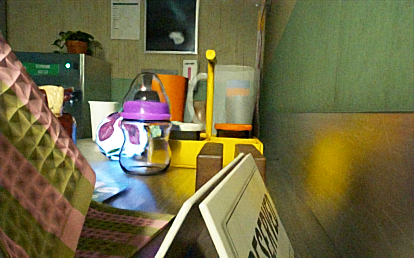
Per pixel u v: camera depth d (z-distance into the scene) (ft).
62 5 8.183
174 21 7.751
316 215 0.940
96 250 0.663
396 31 0.637
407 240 0.427
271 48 4.569
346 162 0.683
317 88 1.314
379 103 0.691
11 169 0.392
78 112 7.523
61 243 0.424
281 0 3.364
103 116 2.701
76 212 0.469
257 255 0.404
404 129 0.444
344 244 0.677
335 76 1.051
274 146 2.441
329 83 1.124
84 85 6.839
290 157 1.533
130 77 8.036
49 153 0.452
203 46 7.746
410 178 0.423
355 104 0.842
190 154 1.676
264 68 6.526
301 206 1.070
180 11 7.719
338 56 1.031
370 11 0.782
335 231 0.744
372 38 0.755
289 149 1.581
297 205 1.079
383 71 0.682
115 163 1.744
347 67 0.929
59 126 0.491
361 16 0.842
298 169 1.287
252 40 7.581
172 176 1.456
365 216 0.567
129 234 0.749
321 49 1.286
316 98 1.322
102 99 7.681
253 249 0.398
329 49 1.155
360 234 0.589
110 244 0.693
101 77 7.587
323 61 1.237
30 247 0.370
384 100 0.668
